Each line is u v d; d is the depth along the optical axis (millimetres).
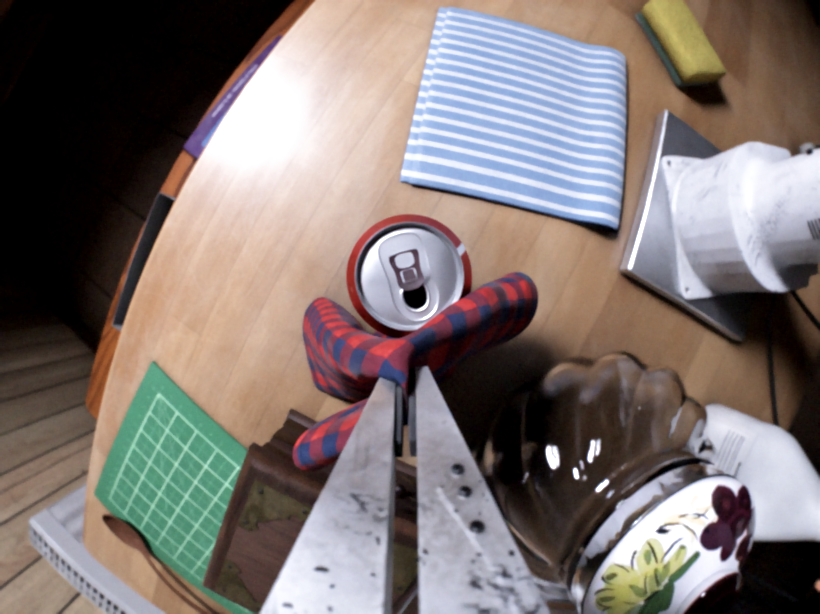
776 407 292
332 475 75
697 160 258
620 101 263
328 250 285
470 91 272
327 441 139
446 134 274
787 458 174
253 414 293
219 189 281
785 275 196
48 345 784
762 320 292
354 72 275
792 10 258
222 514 297
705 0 265
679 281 268
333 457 139
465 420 294
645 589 113
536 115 275
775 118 276
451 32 268
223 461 293
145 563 306
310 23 271
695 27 232
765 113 276
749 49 269
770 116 276
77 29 791
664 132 262
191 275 285
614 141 265
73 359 834
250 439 295
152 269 284
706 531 112
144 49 885
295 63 274
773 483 176
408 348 112
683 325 291
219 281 286
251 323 288
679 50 241
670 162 260
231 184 281
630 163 281
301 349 290
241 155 279
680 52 241
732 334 276
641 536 124
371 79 276
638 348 292
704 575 106
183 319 288
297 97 276
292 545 193
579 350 292
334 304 248
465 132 275
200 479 294
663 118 263
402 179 280
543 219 285
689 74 246
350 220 284
